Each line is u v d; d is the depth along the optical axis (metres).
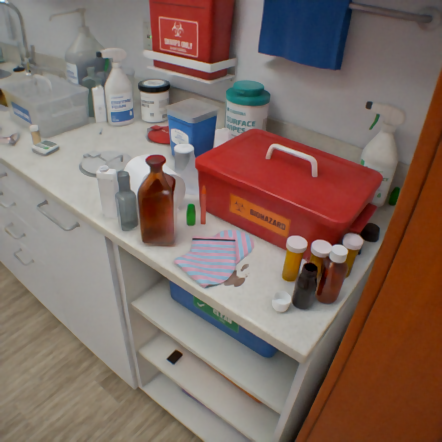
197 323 1.037
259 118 1.060
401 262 0.296
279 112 1.140
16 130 1.248
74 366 1.535
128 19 1.350
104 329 1.248
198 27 1.036
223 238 0.835
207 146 1.107
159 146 1.194
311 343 0.629
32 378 1.471
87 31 1.375
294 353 0.625
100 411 1.384
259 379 0.905
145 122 1.345
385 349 0.347
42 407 1.375
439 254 0.272
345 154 1.053
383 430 0.399
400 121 0.840
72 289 1.273
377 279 0.325
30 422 1.322
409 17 0.747
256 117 1.054
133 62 1.440
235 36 1.110
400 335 0.328
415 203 0.273
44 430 1.303
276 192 0.759
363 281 0.823
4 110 1.422
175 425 1.360
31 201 1.155
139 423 1.357
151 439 1.311
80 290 1.223
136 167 0.877
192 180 1.008
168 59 1.147
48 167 1.068
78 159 1.110
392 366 0.350
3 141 1.181
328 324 0.664
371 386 0.381
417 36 0.802
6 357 1.538
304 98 1.065
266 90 1.132
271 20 0.947
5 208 1.383
